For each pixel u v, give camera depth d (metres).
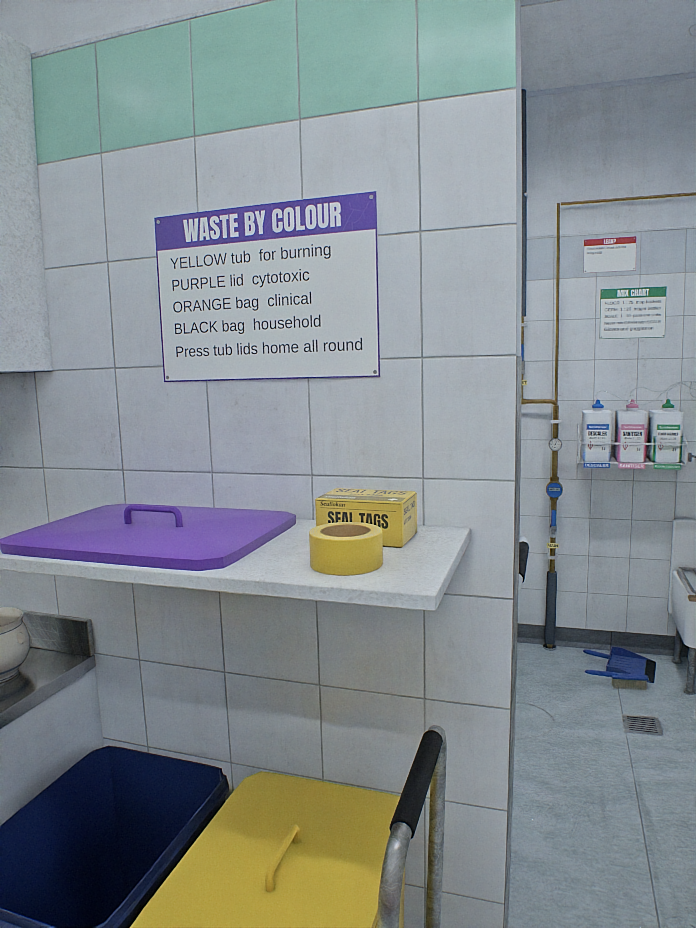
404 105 0.994
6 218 1.149
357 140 1.025
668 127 2.885
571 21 2.380
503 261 0.986
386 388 1.073
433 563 0.875
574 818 2.072
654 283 3.000
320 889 0.872
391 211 1.026
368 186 1.031
